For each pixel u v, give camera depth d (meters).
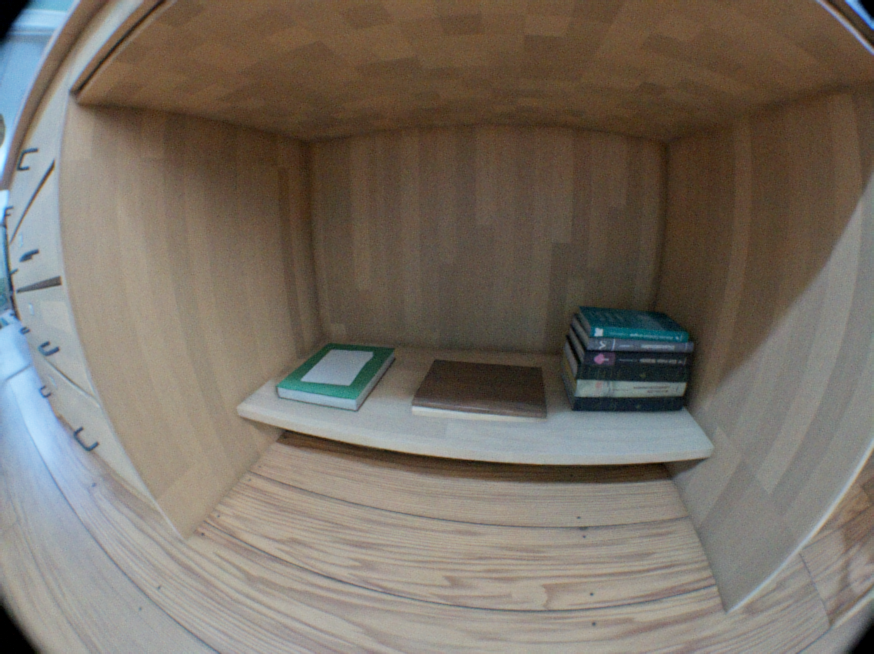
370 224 0.771
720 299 0.429
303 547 0.415
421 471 0.615
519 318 0.784
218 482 0.475
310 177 0.753
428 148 0.685
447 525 0.483
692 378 0.510
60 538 0.201
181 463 0.394
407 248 0.775
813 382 0.202
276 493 0.522
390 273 0.804
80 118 0.157
